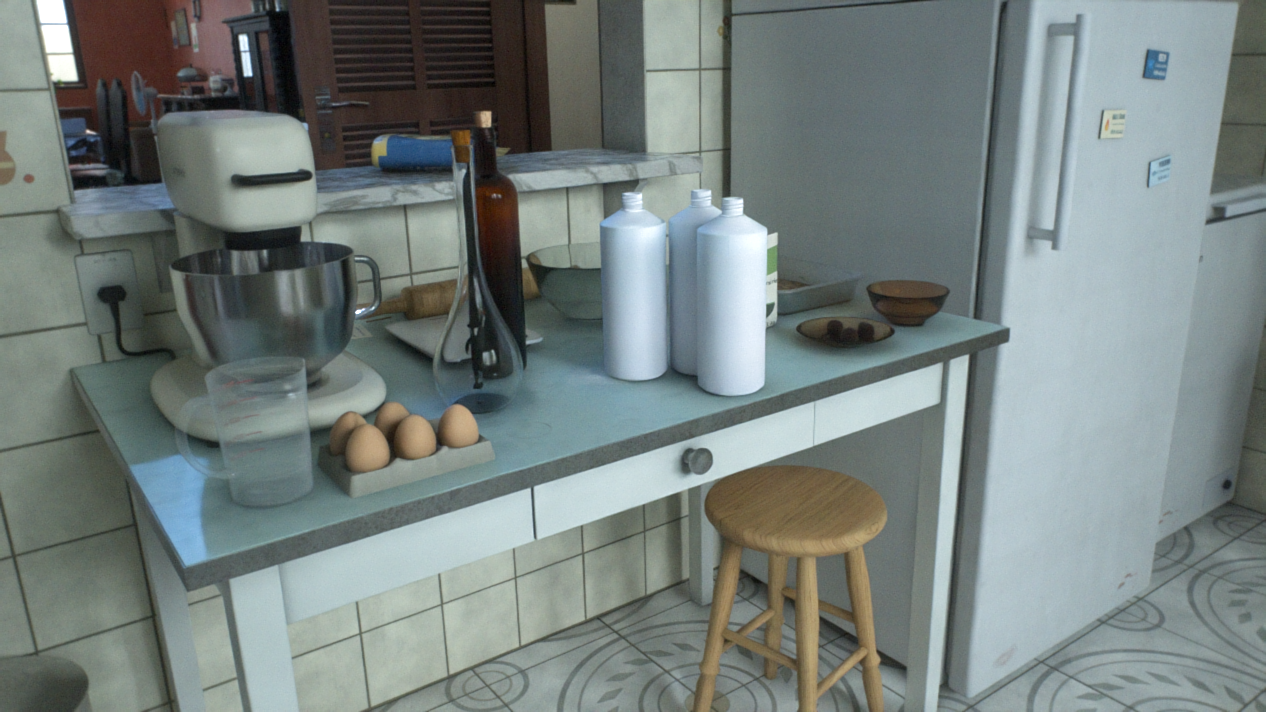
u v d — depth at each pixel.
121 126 6.991
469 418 0.998
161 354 1.418
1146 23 1.565
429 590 1.830
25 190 1.305
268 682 0.919
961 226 1.555
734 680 1.876
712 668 1.661
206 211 1.040
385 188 1.448
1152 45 1.591
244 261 1.191
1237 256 2.175
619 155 1.844
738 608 2.122
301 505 0.915
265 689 0.918
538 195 1.772
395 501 0.919
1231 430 2.381
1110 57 1.526
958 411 1.494
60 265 1.349
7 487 1.374
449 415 0.991
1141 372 1.833
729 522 1.516
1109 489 1.866
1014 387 1.582
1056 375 1.652
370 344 1.443
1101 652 1.936
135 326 1.417
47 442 1.392
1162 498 2.021
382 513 0.904
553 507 1.084
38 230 1.324
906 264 1.659
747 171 1.937
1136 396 1.843
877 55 1.624
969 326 1.462
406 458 0.968
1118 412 1.815
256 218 1.031
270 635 0.909
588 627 2.064
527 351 1.389
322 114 2.720
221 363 1.063
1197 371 2.190
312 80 2.685
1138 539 1.995
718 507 1.568
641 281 1.202
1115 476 1.869
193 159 1.034
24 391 1.359
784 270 1.774
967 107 1.504
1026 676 1.867
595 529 2.038
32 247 1.325
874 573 1.865
